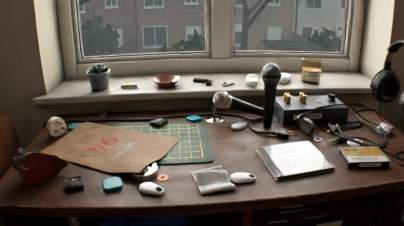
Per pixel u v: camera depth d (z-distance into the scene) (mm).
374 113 897
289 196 532
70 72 1060
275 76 734
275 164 629
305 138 745
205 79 985
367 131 775
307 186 557
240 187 562
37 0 806
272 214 572
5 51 830
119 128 795
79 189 546
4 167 704
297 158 638
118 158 652
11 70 857
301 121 782
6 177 570
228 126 815
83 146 703
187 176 597
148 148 695
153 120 824
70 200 516
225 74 1084
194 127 804
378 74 725
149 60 1078
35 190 537
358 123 826
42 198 515
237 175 580
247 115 885
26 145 965
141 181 580
